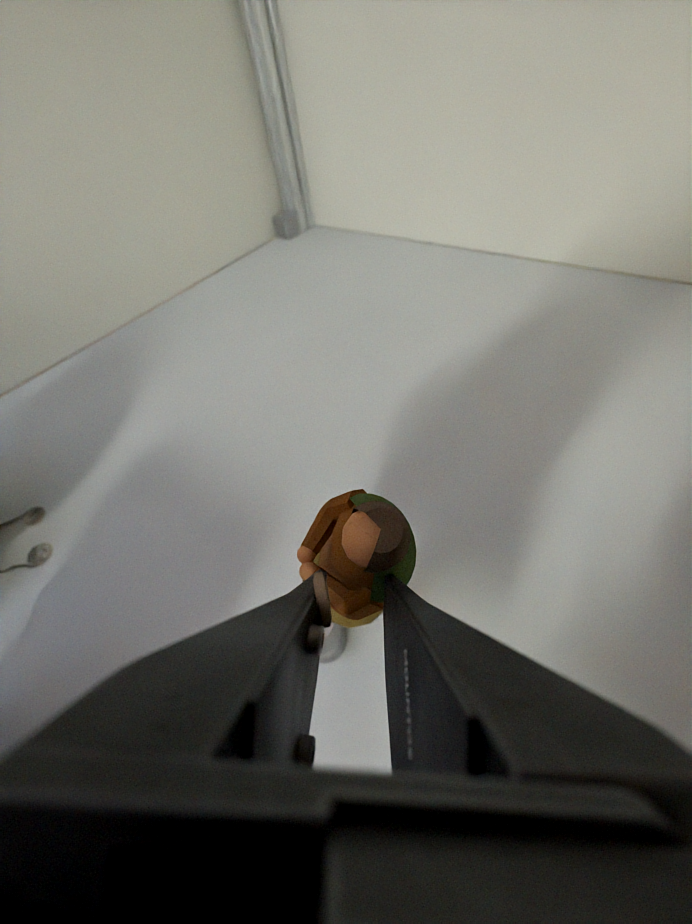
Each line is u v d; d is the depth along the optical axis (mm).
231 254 687
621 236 482
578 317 456
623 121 414
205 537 321
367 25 493
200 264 647
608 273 512
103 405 460
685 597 246
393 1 462
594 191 468
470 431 361
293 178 680
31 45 399
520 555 277
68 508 361
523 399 379
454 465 337
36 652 275
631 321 439
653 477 305
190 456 385
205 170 591
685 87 373
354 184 655
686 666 223
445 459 343
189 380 471
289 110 621
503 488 316
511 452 339
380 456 354
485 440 351
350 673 242
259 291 606
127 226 538
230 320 557
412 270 588
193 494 353
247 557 304
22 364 506
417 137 546
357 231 716
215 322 558
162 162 540
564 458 328
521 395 383
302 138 655
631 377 380
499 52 436
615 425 344
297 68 582
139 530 334
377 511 98
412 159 570
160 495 357
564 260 539
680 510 285
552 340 434
